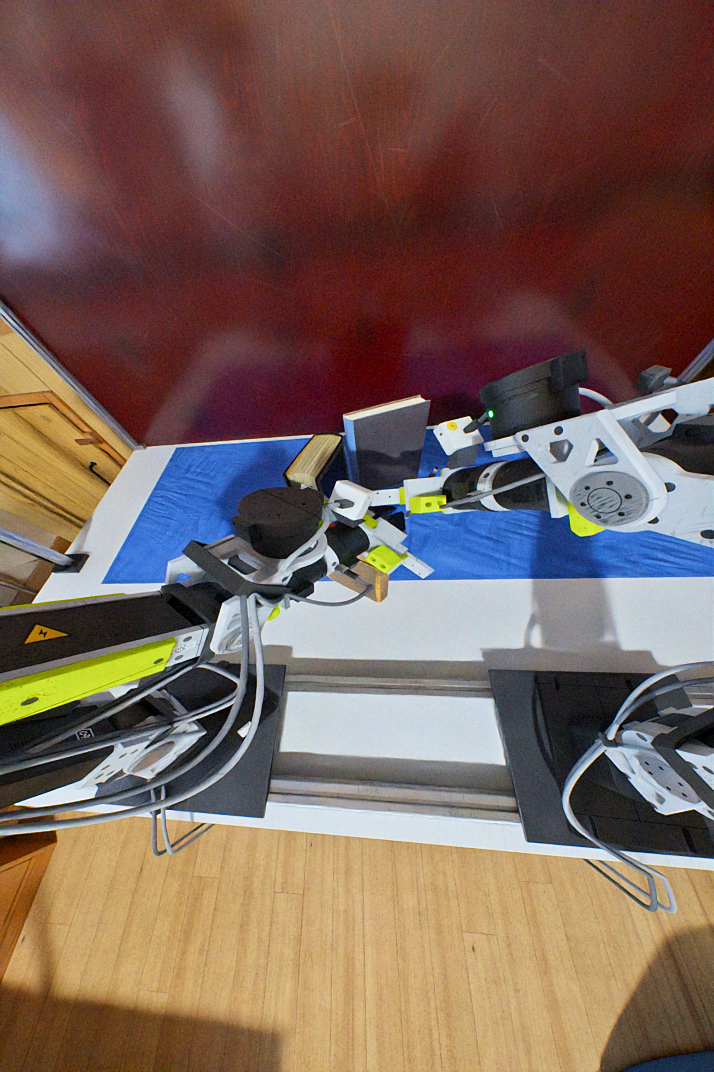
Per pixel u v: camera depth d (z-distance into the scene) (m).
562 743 0.377
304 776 0.423
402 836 0.382
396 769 0.419
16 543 0.591
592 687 0.407
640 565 0.541
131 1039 0.782
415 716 0.452
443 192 0.453
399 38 0.348
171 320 0.622
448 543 0.615
